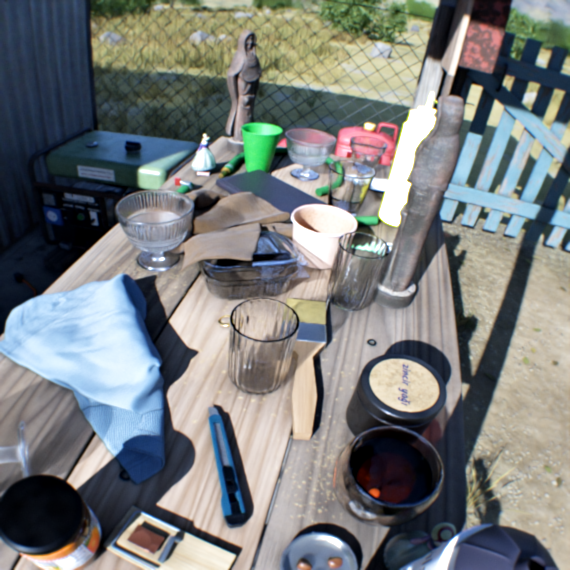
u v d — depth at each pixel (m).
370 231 0.778
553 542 1.009
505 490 1.152
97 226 1.646
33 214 1.982
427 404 0.389
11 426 0.391
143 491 0.360
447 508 0.371
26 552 0.236
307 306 0.576
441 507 0.371
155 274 0.615
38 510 0.260
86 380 0.444
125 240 0.677
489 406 1.419
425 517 0.362
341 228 0.691
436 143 0.461
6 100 1.554
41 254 1.858
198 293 0.591
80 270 0.605
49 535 0.248
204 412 0.439
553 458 1.249
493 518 1.077
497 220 2.304
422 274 0.684
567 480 1.180
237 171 0.933
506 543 0.159
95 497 0.348
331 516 0.359
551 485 1.166
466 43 1.323
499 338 1.716
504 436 1.317
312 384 0.467
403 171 0.725
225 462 0.389
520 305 1.920
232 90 0.919
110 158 1.534
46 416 0.408
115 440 0.395
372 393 0.394
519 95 1.845
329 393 0.476
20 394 0.424
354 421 0.424
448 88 1.428
